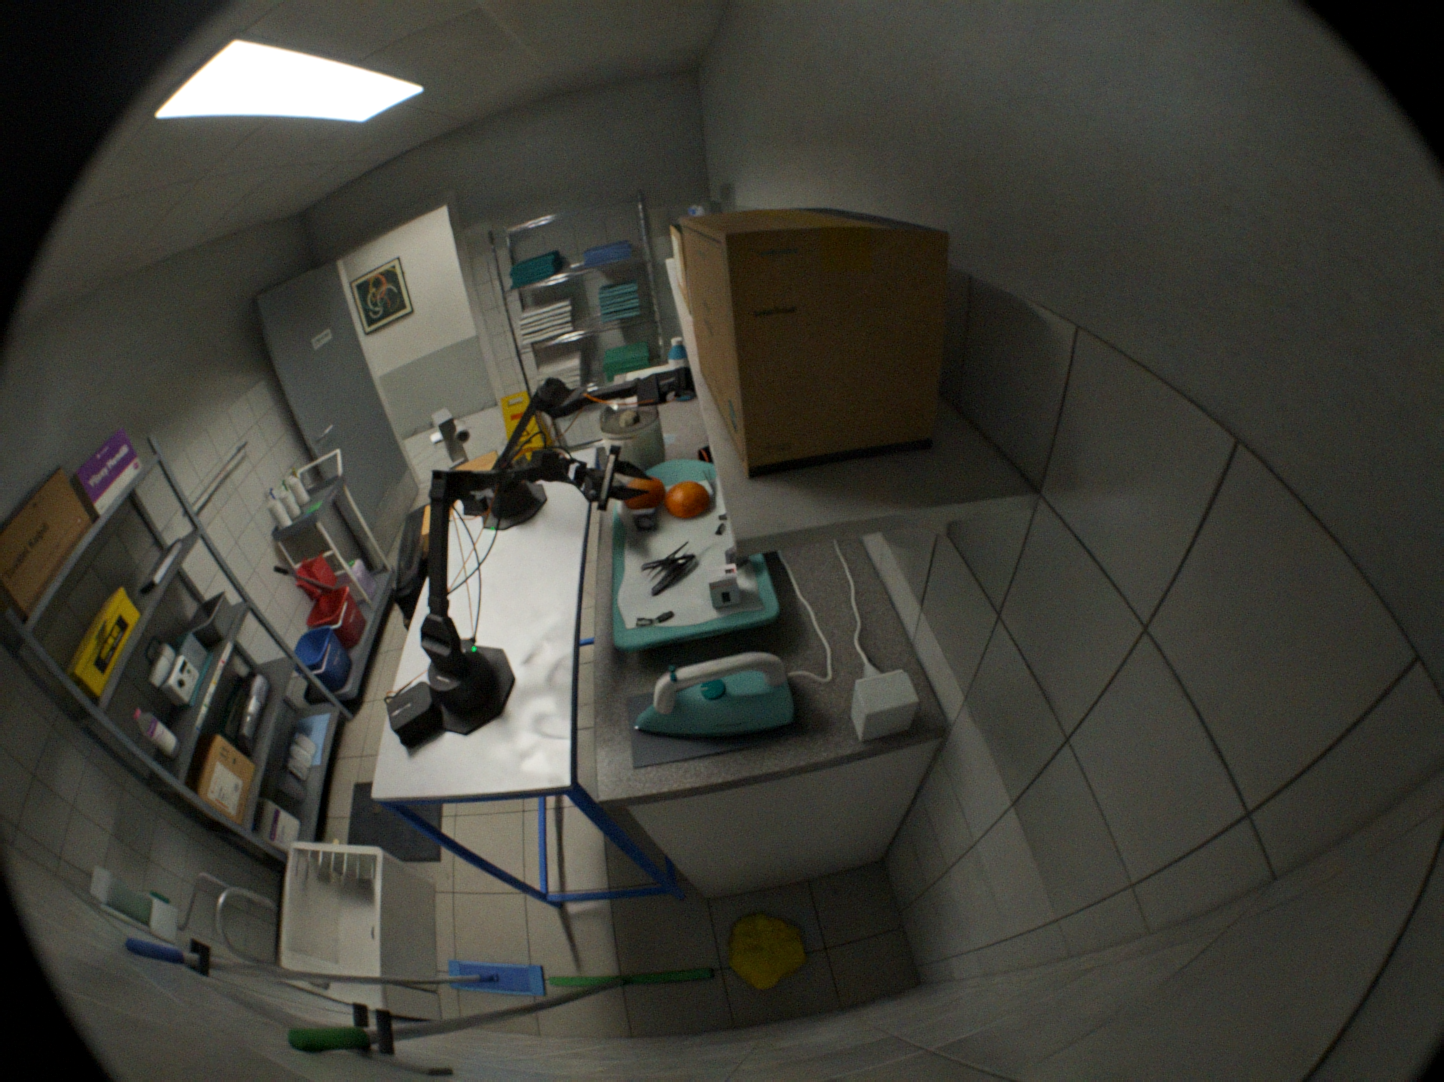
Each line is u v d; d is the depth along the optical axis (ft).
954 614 2.600
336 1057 0.683
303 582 6.208
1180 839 1.037
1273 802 0.687
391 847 5.035
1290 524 0.627
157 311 2.077
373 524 8.827
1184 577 1.019
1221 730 0.904
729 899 4.845
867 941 4.413
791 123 2.783
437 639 2.663
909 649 3.229
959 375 1.982
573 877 5.009
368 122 2.885
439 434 9.733
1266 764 0.729
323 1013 1.557
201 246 2.480
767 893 4.874
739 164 4.887
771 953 3.524
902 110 1.477
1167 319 0.829
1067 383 1.329
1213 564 0.902
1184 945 0.723
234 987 1.026
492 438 12.542
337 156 3.370
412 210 6.198
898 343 1.514
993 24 0.691
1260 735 0.759
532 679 3.011
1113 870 1.370
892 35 1.165
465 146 5.630
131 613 2.087
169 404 2.914
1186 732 1.047
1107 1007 0.653
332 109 1.890
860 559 3.809
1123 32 0.355
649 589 3.373
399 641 7.605
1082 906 1.548
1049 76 0.686
